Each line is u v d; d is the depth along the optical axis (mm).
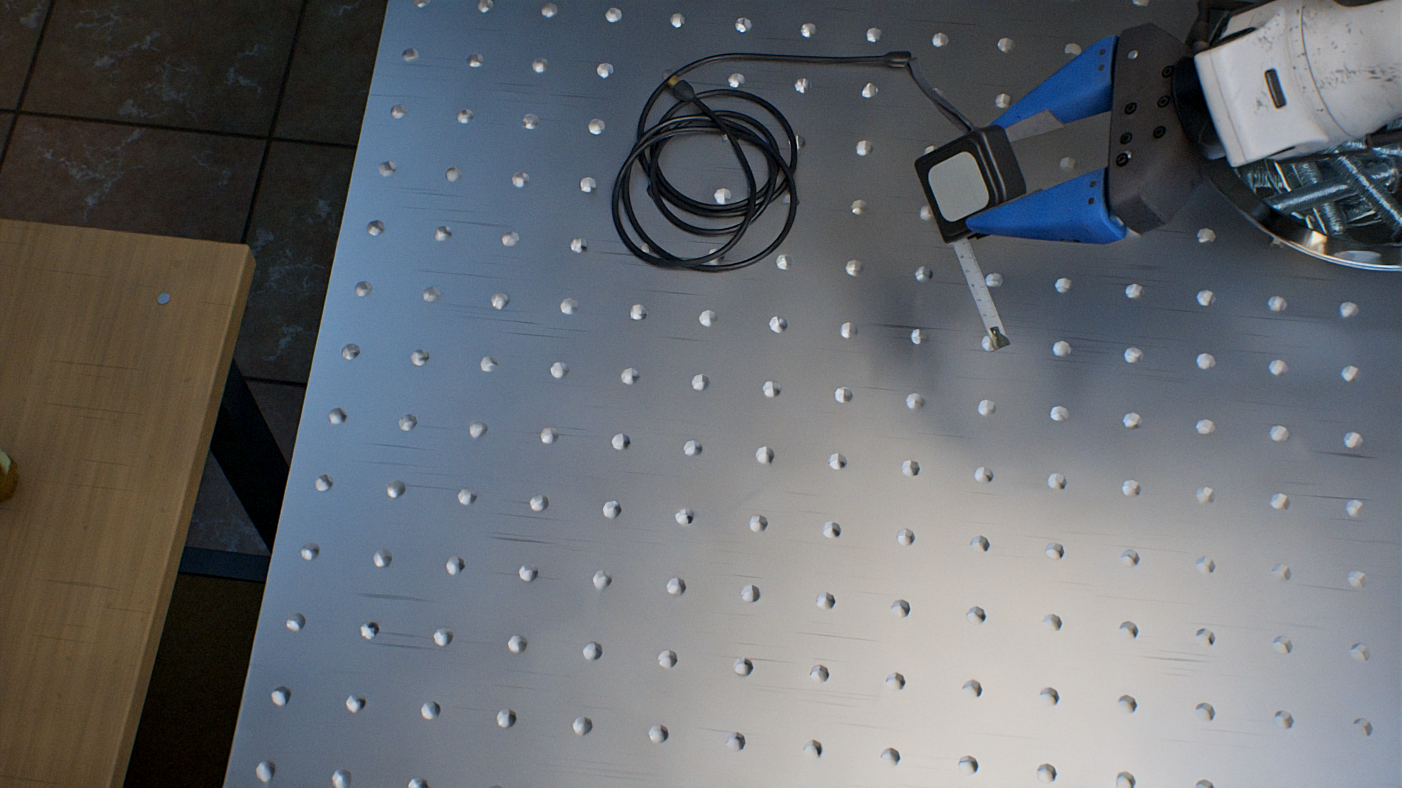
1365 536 1376
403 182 1515
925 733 1325
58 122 2632
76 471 1499
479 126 1534
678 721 1333
